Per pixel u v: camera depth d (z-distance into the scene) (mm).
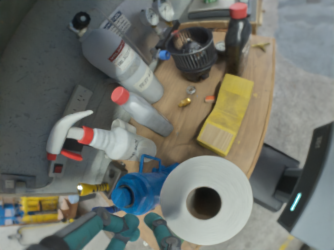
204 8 285
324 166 83
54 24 162
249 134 254
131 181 199
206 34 227
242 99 231
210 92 338
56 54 213
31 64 179
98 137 242
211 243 93
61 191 392
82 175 448
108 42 212
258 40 227
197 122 351
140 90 376
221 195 103
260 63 232
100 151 475
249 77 260
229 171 103
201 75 318
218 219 98
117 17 257
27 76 186
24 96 201
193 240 106
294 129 574
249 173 238
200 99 355
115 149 282
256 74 244
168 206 134
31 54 166
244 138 261
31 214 2268
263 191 555
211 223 100
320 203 75
